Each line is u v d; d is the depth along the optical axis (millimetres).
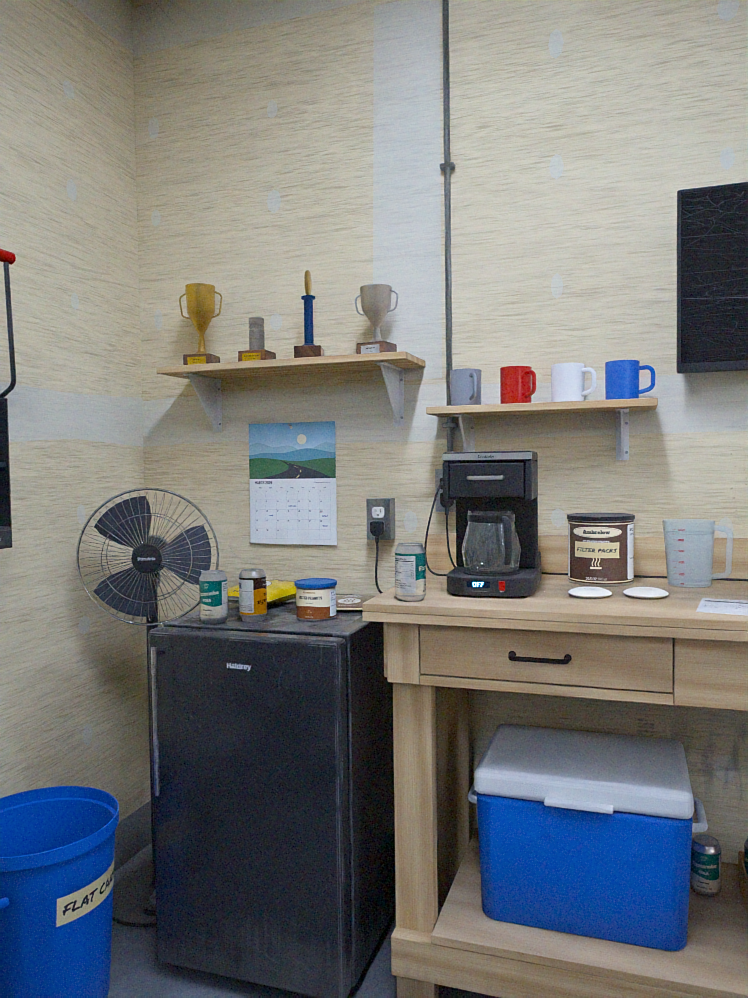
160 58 2347
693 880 1780
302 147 2210
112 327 2281
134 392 2383
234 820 1721
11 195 1908
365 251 2162
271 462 2274
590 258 1969
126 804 2343
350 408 2196
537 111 1996
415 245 2115
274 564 2296
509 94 2017
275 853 1691
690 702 1451
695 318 1813
